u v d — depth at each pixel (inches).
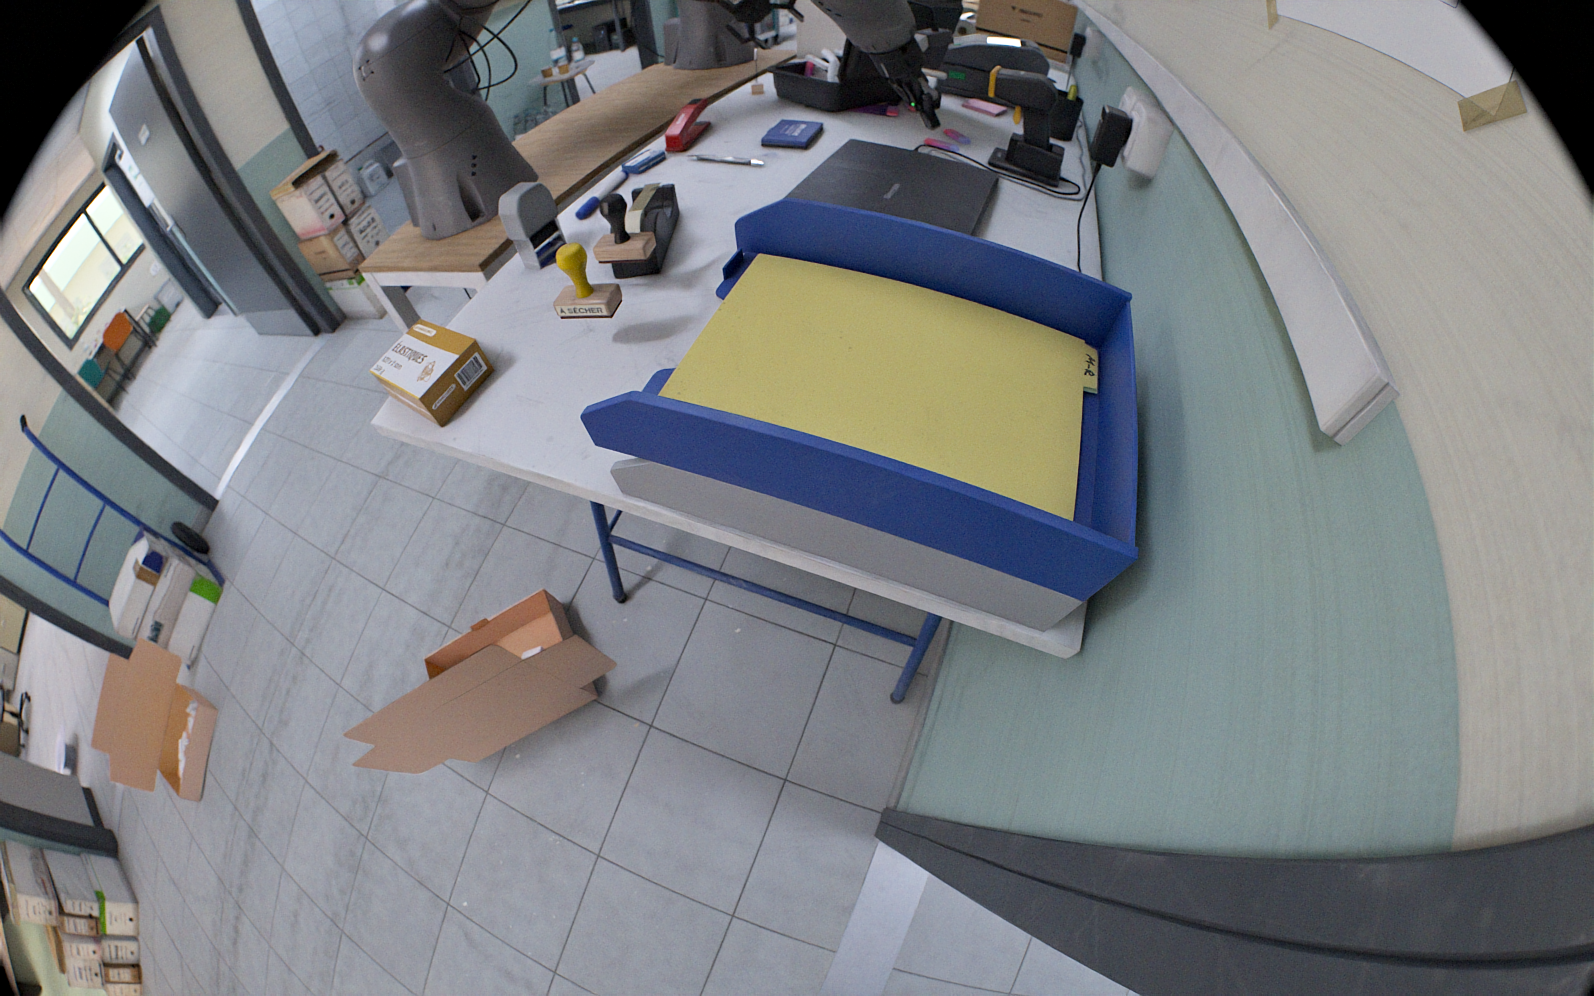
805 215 14.73
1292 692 5.66
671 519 16.18
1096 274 20.93
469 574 47.15
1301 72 4.09
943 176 22.76
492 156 22.78
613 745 41.33
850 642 44.48
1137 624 11.74
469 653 43.43
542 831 38.52
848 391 13.90
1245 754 6.32
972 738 23.96
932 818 23.96
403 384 16.19
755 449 11.34
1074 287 13.54
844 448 10.51
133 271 67.90
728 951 35.31
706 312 19.27
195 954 26.82
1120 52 18.58
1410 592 3.65
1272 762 5.62
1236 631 7.59
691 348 14.63
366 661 43.70
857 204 21.19
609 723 42.00
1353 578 4.82
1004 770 17.92
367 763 29.05
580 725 41.90
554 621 45.23
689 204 22.89
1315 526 5.88
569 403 17.65
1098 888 8.38
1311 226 5.64
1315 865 3.72
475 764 40.40
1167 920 6.02
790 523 14.01
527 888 36.63
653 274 20.43
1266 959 3.72
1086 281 13.14
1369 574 4.49
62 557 21.35
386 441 54.34
